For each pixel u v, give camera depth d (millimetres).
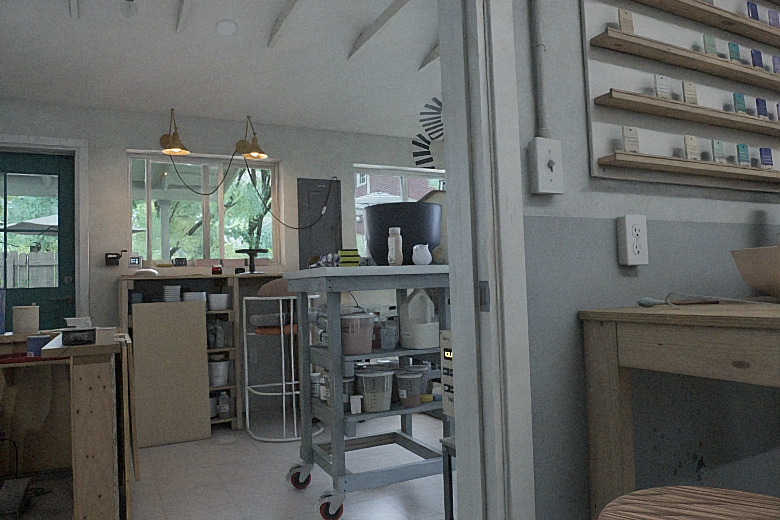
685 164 1271
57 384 3110
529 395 1090
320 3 3632
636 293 1266
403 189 5398
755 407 1458
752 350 858
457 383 1176
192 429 3639
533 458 1103
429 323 2490
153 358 3612
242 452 3340
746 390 1443
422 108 4901
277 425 3978
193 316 3773
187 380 3681
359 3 3697
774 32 1489
